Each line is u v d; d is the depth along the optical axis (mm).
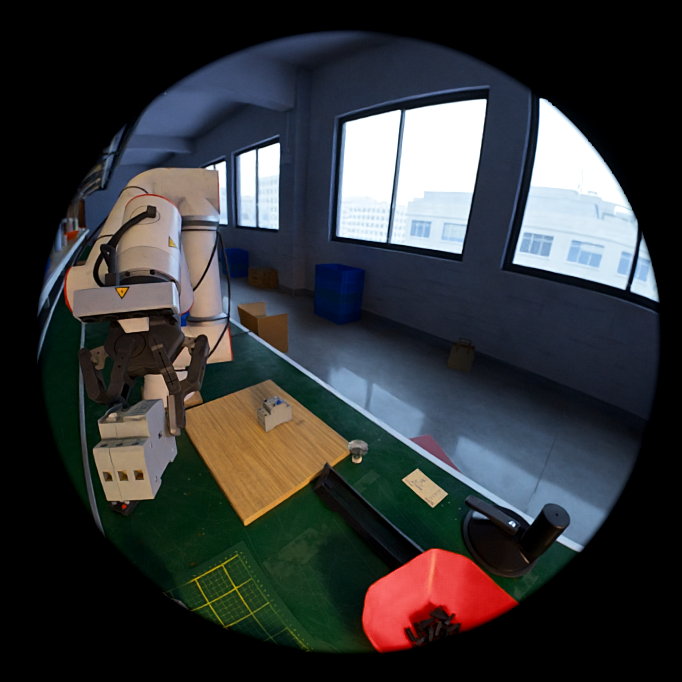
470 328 2913
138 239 292
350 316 3730
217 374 952
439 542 476
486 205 2487
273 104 3578
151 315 242
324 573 416
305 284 4896
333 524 501
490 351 2810
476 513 515
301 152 3971
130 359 257
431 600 373
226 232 6895
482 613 332
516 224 2403
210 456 600
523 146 2107
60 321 1254
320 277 3704
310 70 3511
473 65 2113
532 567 414
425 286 3187
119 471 187
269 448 643
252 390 853
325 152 3794
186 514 481
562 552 436
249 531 470
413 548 454
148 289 229
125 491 187
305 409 789
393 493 575
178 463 589
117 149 2279
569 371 2296
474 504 501
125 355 252
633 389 1916
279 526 486
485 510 486
